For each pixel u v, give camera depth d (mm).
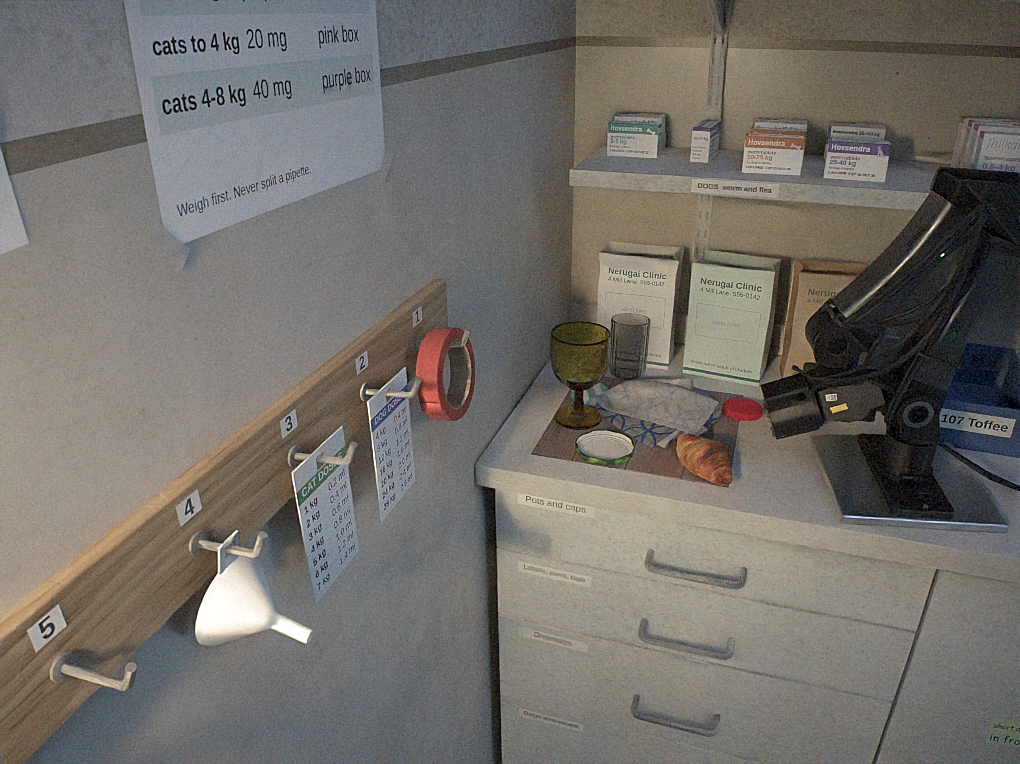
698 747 1226
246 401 580
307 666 721
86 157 412
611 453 1105
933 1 1101
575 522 1110
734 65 1232
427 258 854
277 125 568
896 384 955
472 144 930
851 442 1099
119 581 458
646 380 1232
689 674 1162
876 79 1171
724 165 1162
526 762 1384
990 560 892
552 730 1322
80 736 461
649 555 1073
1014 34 1082
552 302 1381
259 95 543
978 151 993
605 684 1231
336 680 781
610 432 1145
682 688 1179
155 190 464
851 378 852
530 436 1157
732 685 1143
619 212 1402
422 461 919
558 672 1254
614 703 1243
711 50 1224
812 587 1024
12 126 368
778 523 968
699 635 1123
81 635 434
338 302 688
